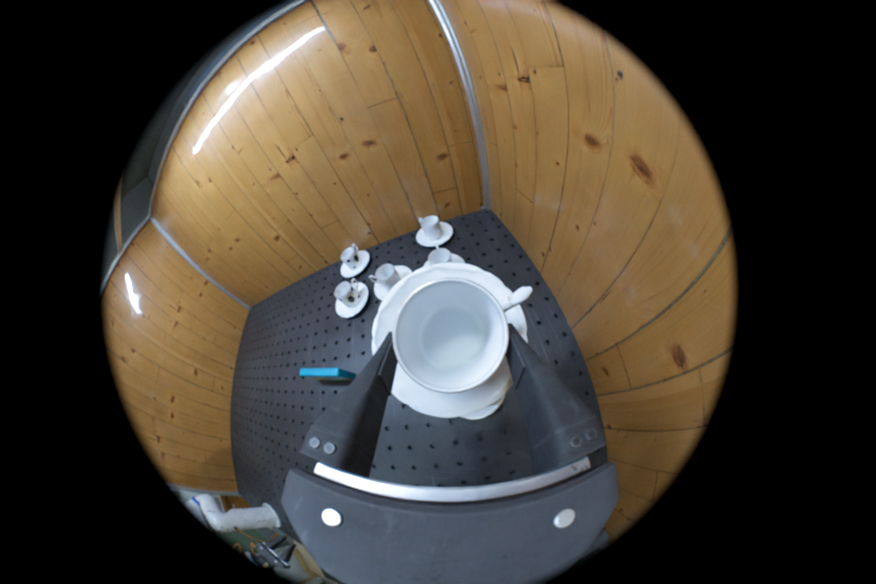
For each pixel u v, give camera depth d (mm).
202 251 447
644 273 106
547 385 50
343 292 557
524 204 383
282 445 337
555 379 51
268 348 595
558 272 336
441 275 158
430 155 456
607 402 178
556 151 188
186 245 369
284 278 746
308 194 476
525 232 437
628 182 88
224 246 492
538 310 379
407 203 586
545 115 155
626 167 79
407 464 273
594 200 163
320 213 545
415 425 324
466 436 282
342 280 664
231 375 573
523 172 320
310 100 240
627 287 143
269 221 501
